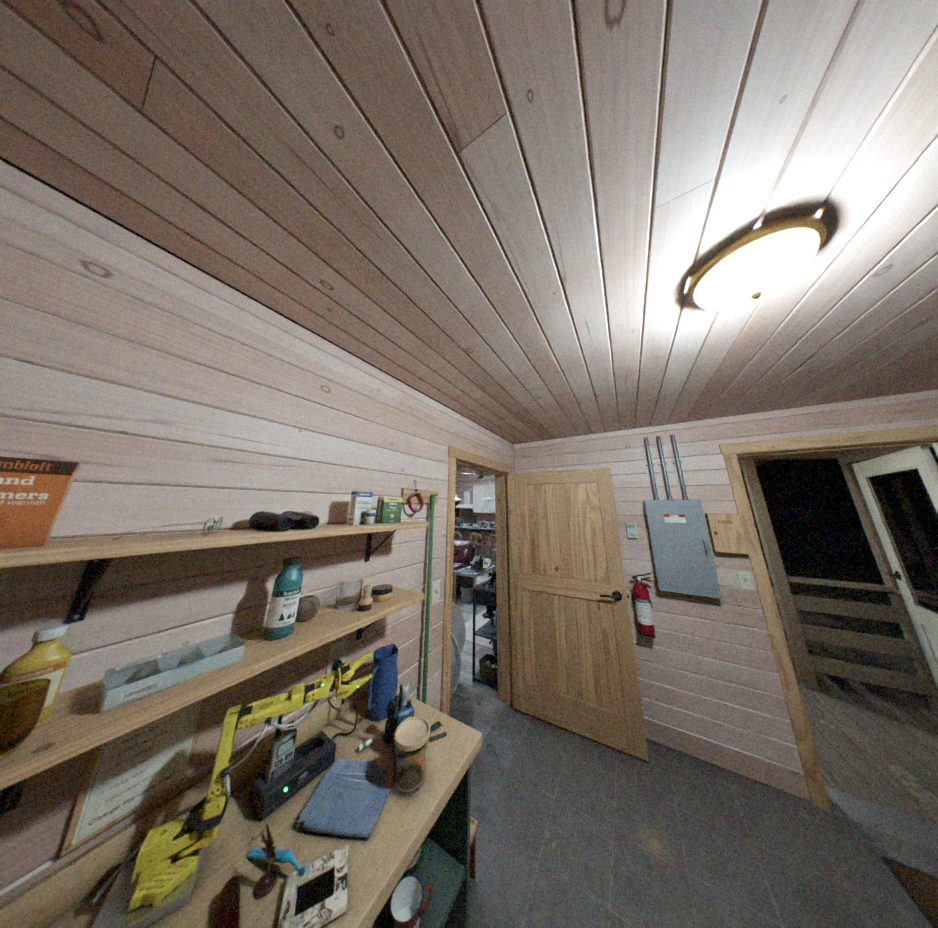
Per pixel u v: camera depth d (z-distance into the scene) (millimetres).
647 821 1340
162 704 478
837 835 1285
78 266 588
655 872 1153
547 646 2071
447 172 545
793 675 1547
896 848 1237
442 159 525
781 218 627
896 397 1594
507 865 1174
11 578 483
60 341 557
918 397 1552
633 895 1084
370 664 1083
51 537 523
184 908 484
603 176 551
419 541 1421
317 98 447
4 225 520
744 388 1525
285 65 414
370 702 889
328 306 911
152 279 684
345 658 994
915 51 399
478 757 1680
